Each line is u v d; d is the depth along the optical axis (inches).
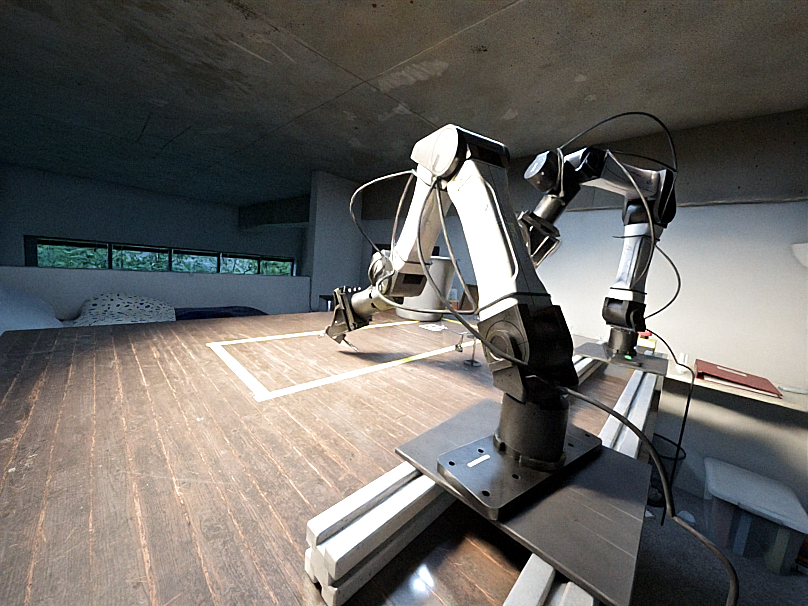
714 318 61.92
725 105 53.92
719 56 42.88
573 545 8.19
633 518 9.34
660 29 39.43
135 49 54.27
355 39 46.81
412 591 8.29
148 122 87.96
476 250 13.84
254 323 36.63
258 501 10.78
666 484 8.78
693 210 63.86
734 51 41.70
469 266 102.16
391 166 107.57
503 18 40.26
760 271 57.49
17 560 8.03
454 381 24.12
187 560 8.51
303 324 38.60
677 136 63.97
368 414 17.66
